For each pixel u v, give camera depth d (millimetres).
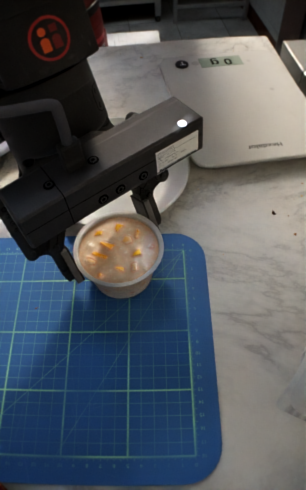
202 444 281
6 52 191
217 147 432
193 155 425
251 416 293
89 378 311
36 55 195
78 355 322
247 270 365
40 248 307
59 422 292
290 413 275
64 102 240
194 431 286
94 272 321
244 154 425
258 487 264
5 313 345
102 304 348
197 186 424
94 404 300
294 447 279
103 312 343
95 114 260
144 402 300
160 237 333
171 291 353
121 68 555
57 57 200
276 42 2057
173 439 284
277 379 308
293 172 433
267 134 442
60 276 364
